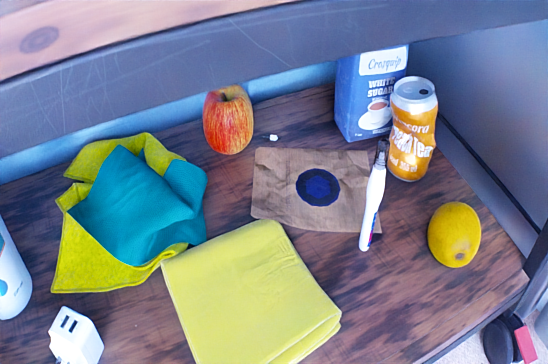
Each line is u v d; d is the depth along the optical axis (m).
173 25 0.111
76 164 0.561
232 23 0.117
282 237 0.464
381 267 0.452
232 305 0.409
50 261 0.453
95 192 0.496
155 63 0.114
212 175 0.549
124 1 0.101
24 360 0.369
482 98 0.517
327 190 0.529
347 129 0.579
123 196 0.481
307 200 0.517
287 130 0.611
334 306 0.403
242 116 0.541
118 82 0.112
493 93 0.496
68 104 0.109
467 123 0.557
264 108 0.648
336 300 0.426
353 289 0.434
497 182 0.471
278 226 0.472
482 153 0.539
